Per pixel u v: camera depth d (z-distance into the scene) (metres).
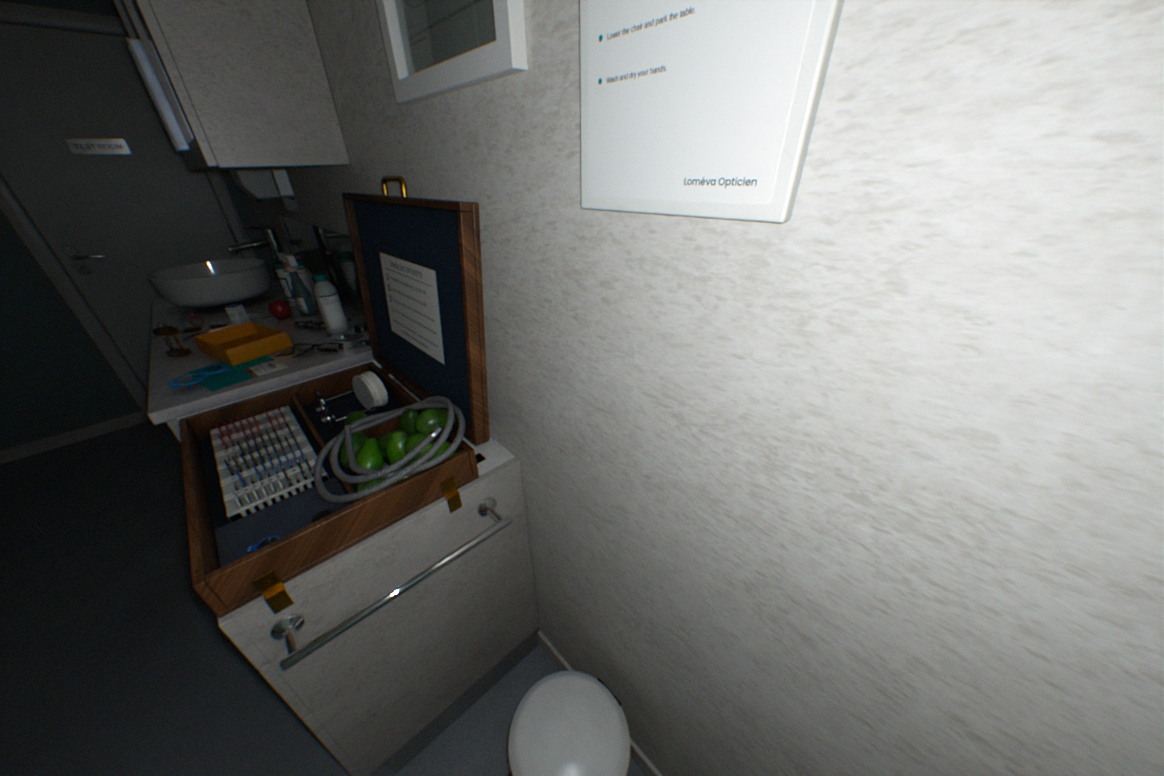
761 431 0.421
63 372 2.270
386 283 0.988
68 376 2.288
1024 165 0.230
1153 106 0.195
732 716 0.656
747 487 0.462
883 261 0.294
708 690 0.680
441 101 0.626
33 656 1.325
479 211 0.661
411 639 0.884
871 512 0.368
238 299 1.612
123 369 2.419
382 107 0.776
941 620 0.357
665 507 0.586
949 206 0.259
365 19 0.704
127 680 1.254
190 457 0.814
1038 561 0.292
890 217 0.282
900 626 0.387
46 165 1.980
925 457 0.320
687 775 0.866
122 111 2.072
